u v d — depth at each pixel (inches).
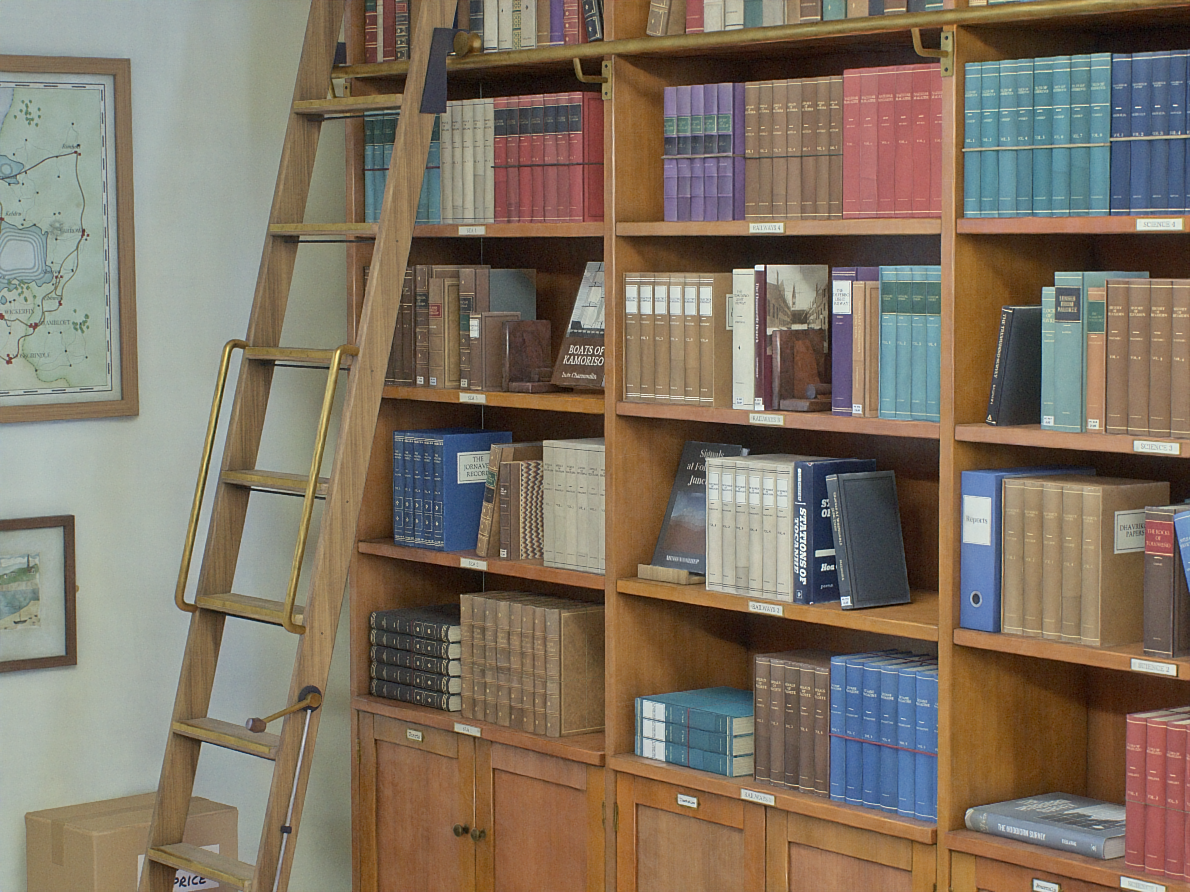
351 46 226.26
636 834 202.28
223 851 228.57
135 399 233.58
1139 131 162.70
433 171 219.54
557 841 210.05
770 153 188.19
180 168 236.20
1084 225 165.61
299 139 219.78
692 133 194.42
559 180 206.48
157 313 235.62
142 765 237.22
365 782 229.97
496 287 217.87
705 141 193.37
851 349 182.89
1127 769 165.62
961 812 177.35
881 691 182.49
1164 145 161.41
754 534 191.54
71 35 229.14
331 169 245.64
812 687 187.86
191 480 238.61
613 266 200.87
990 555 173.73
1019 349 172.47
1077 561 168.67
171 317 236.48
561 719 210.56
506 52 204.13
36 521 228.77
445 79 208.82
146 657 236.86
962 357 175.04
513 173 211.04
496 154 212.52
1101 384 166.06
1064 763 183.18
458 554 218.49
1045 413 169.96
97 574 233.49
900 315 179.29
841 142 182.73
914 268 178.11
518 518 214.54
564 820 209.24
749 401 190.99
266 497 243.39
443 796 221.67
